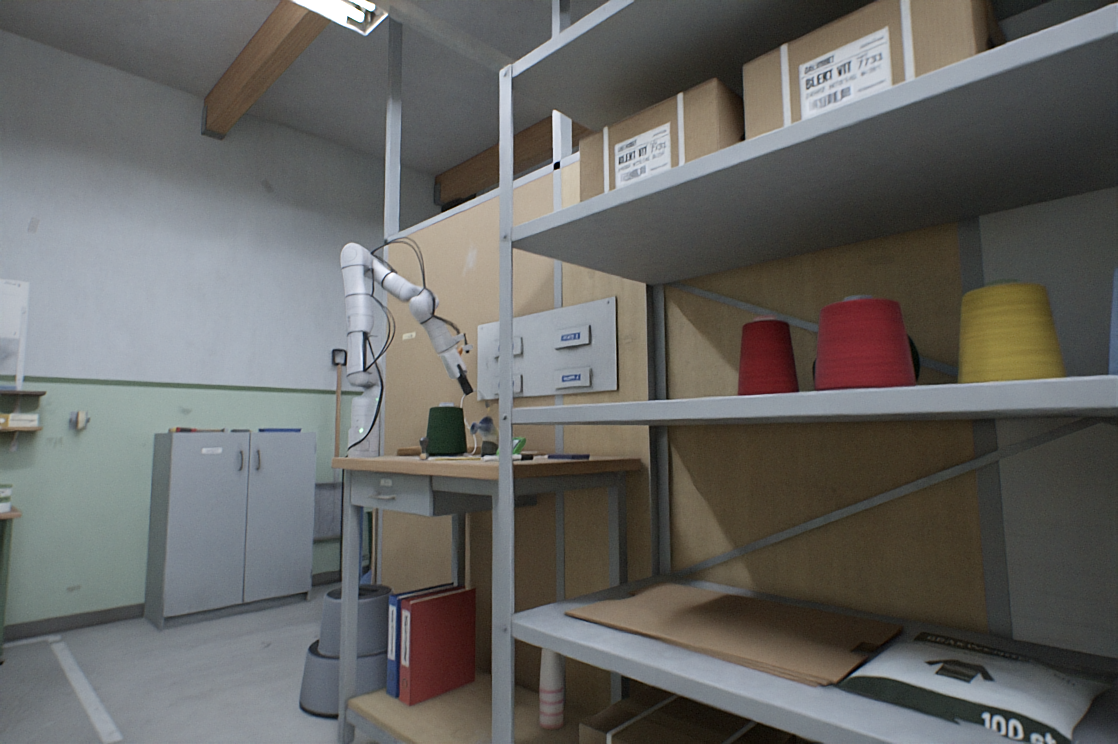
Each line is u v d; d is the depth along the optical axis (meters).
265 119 4.264
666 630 1.229
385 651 2.369
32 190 3.349
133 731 2.165
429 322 2.116
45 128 3.410
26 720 2.256
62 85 3.479
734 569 1.635
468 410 2.507
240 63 3.497
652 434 1.814
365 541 4.535
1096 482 1.137
